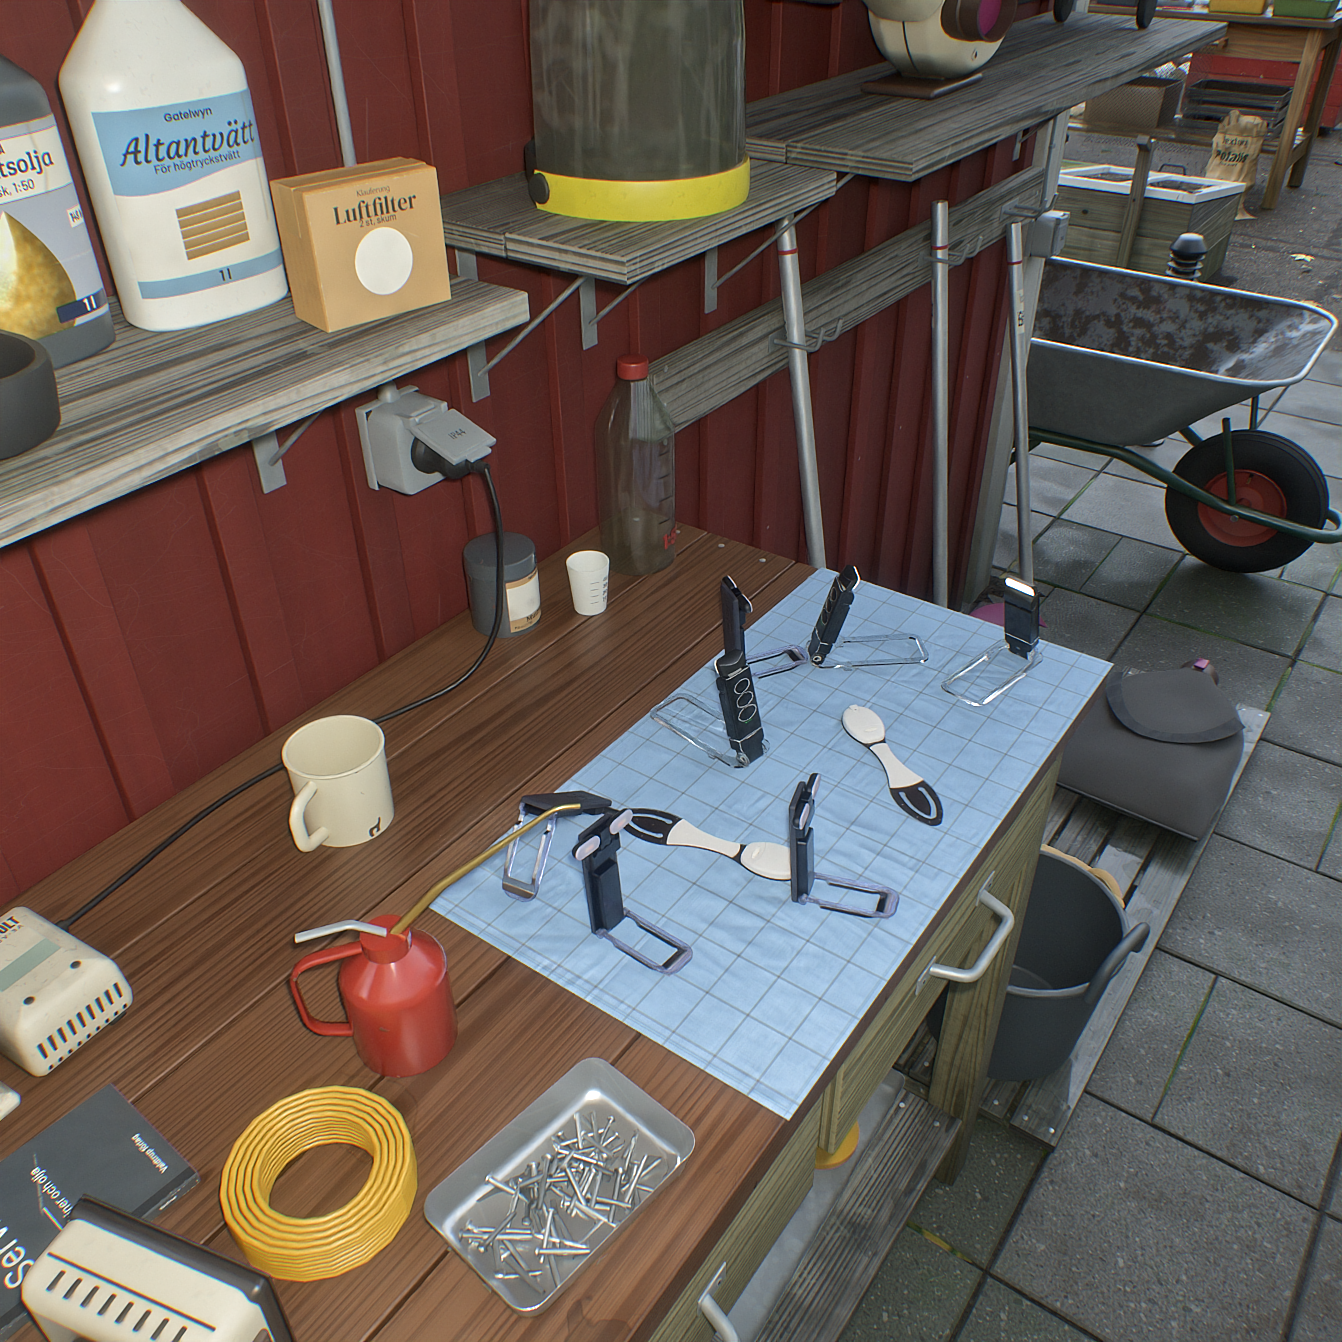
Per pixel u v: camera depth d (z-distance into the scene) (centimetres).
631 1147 76.6
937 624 126.8
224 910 94.5
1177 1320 154.1
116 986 83.7
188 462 68.4
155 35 72.6
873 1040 96.7
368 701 116.8
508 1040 84.2
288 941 91.8
